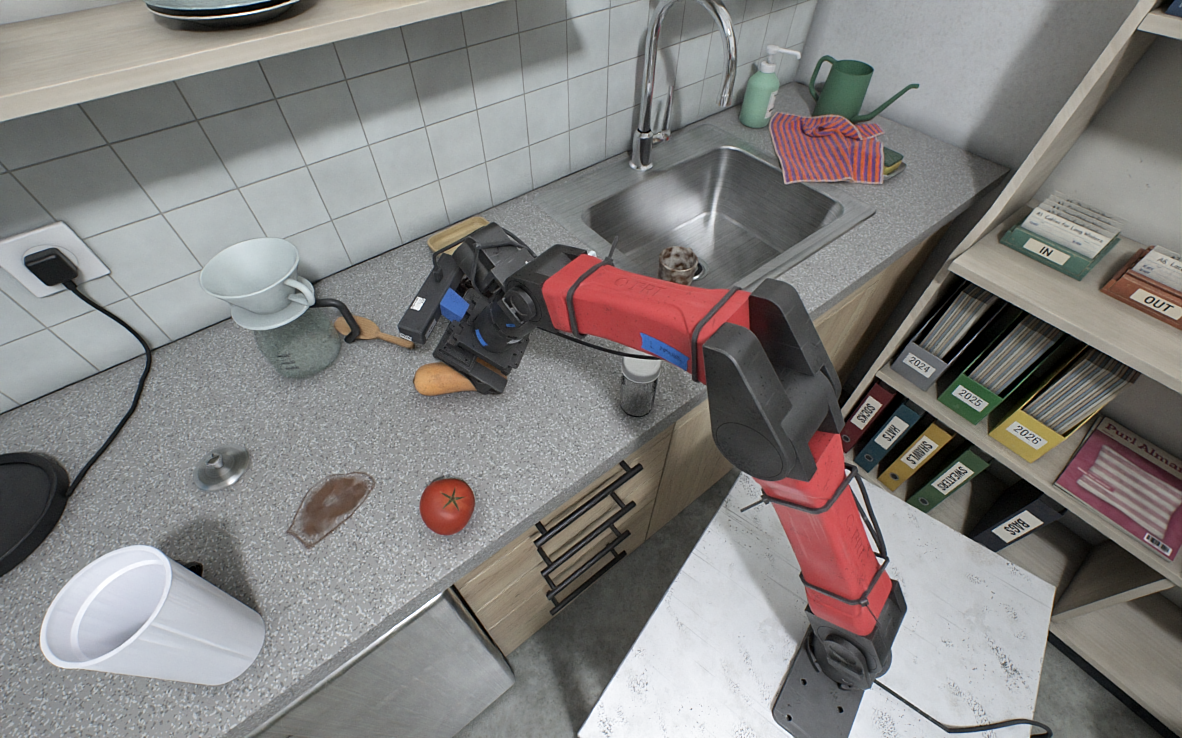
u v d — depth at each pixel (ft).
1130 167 3.217
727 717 1.765
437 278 1.987
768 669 1.856
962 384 3.857
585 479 2.203
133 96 1.994
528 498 2.100
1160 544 3.309
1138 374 3.089
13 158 1.896
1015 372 3.543
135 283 2.395
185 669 1.480
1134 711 4.011
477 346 2.042
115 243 2.251
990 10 3.420
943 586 2.035
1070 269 3.115
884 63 4.072
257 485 2.144
